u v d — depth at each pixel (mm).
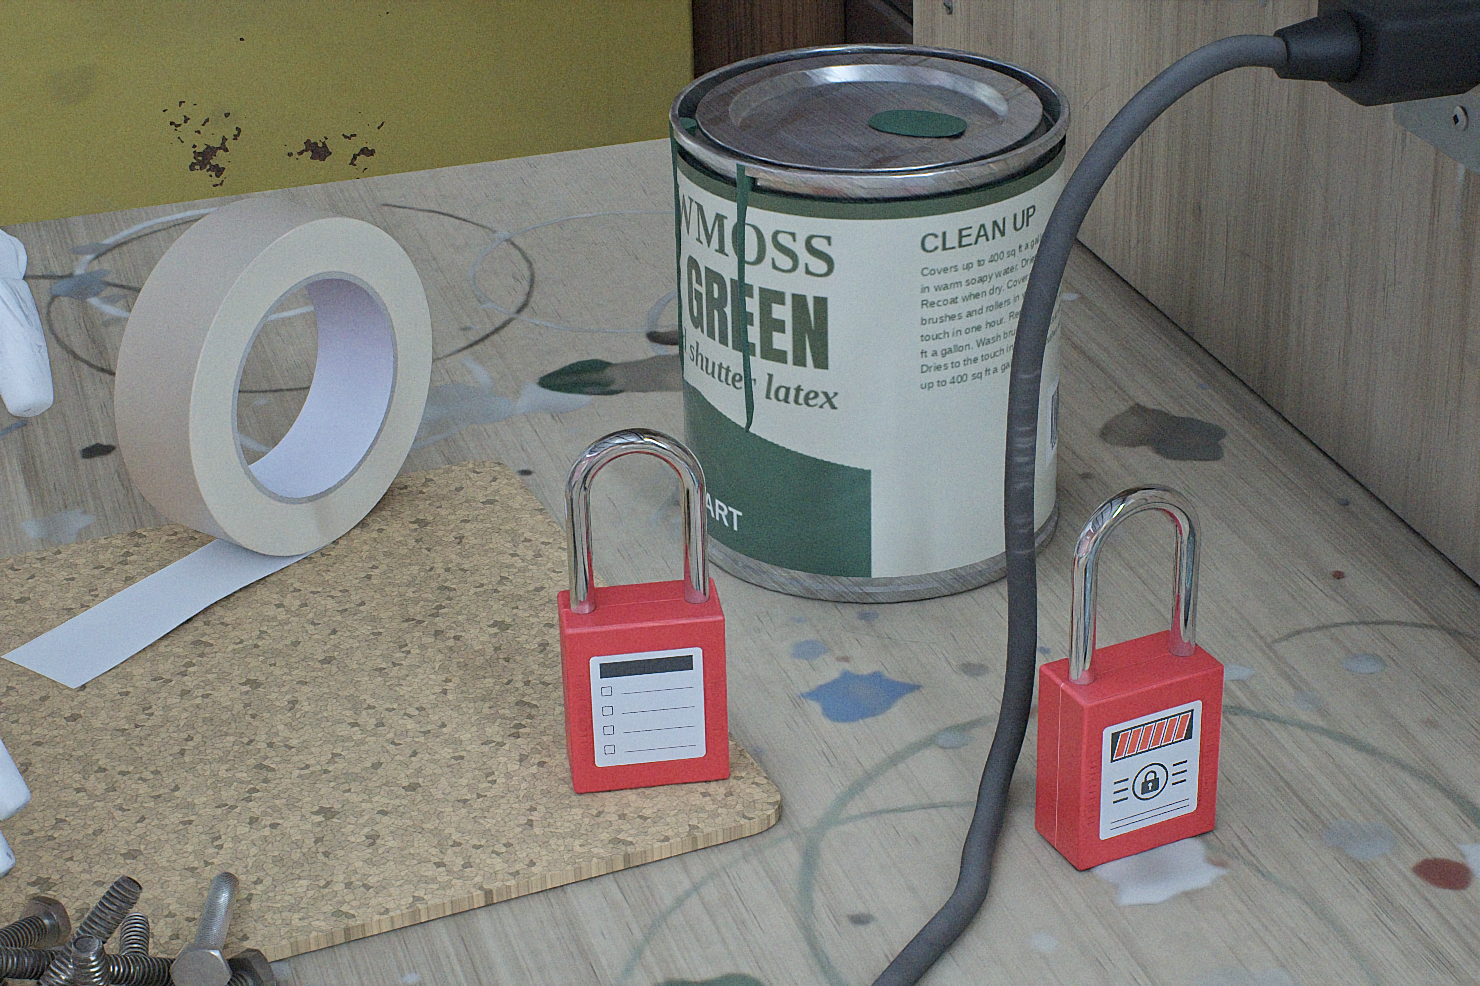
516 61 1443
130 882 579
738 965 630
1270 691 729
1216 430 866
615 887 658
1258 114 851
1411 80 621
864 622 766
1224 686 732
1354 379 820
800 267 735
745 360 756
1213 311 903
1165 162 920
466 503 825
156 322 753
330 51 1410
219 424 755
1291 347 855
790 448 760
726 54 1500
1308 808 681
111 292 985
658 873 663
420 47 1424
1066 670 651
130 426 760
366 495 812
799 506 767
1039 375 643
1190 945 633
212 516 763
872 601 774
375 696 729
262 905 648
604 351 930
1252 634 755
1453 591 774
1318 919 640
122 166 1403
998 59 799
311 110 1420
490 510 821
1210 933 637
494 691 730
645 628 667
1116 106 949
